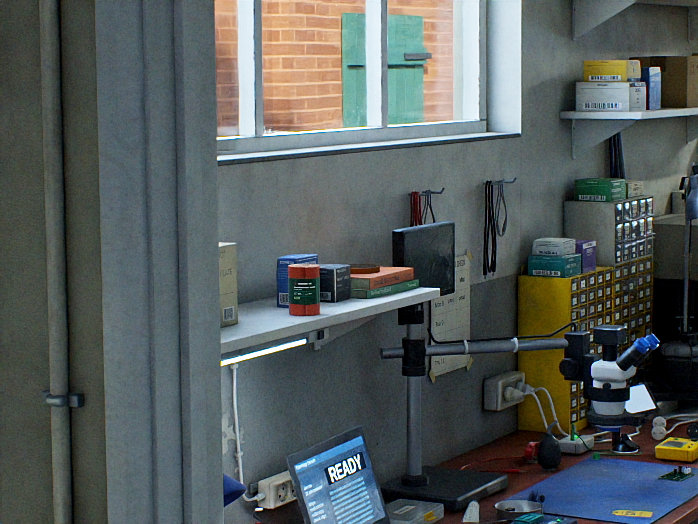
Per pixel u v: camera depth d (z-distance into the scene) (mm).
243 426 3579
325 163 3808
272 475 3683
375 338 4036
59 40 1828
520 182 4678
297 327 3265
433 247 3925
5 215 1895
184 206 1829
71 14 1823
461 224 4388
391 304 3573
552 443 4231
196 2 1826
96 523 1874
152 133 1791
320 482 3447
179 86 1817
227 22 9278
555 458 4229
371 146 3982
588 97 4851
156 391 1818
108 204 1806
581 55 4992
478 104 4670
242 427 3576
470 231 4433
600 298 4798
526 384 4593
